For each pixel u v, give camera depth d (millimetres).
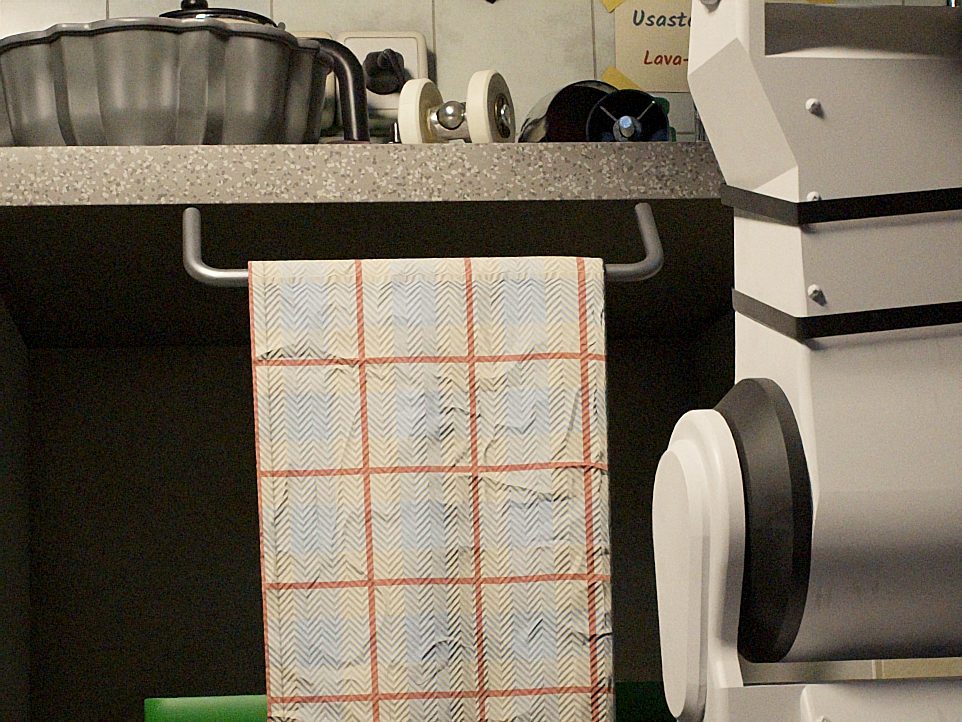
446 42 2221
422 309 1513
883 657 1199
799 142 1156
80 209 1576
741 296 1242
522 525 1499
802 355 1157
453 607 1483
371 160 1590
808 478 1144
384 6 2220
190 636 2124
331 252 1751
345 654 1473
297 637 1480
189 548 2135
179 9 2198
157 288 1870
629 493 2187
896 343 1164
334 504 1490
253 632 2131
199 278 1510
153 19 1621
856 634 1169
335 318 1507
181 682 2118
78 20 2186
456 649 1479
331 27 2211
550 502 1500
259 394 1496
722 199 1259
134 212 1591
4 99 1683
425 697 1464
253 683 2124
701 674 1170
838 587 1148
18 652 1970
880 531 1146
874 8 1245
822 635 1165
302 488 1493
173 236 1674
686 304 2030
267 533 1487
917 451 1156
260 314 1502
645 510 2186
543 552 1496
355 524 1486
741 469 1161
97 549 2126
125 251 1721
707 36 1204
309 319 1505
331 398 1500
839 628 1163
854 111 1161
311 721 1472
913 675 1621
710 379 2142
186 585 2130
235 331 2088
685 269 1868
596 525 1502
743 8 1152
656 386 2204
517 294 1521
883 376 1162
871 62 1162
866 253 1162
